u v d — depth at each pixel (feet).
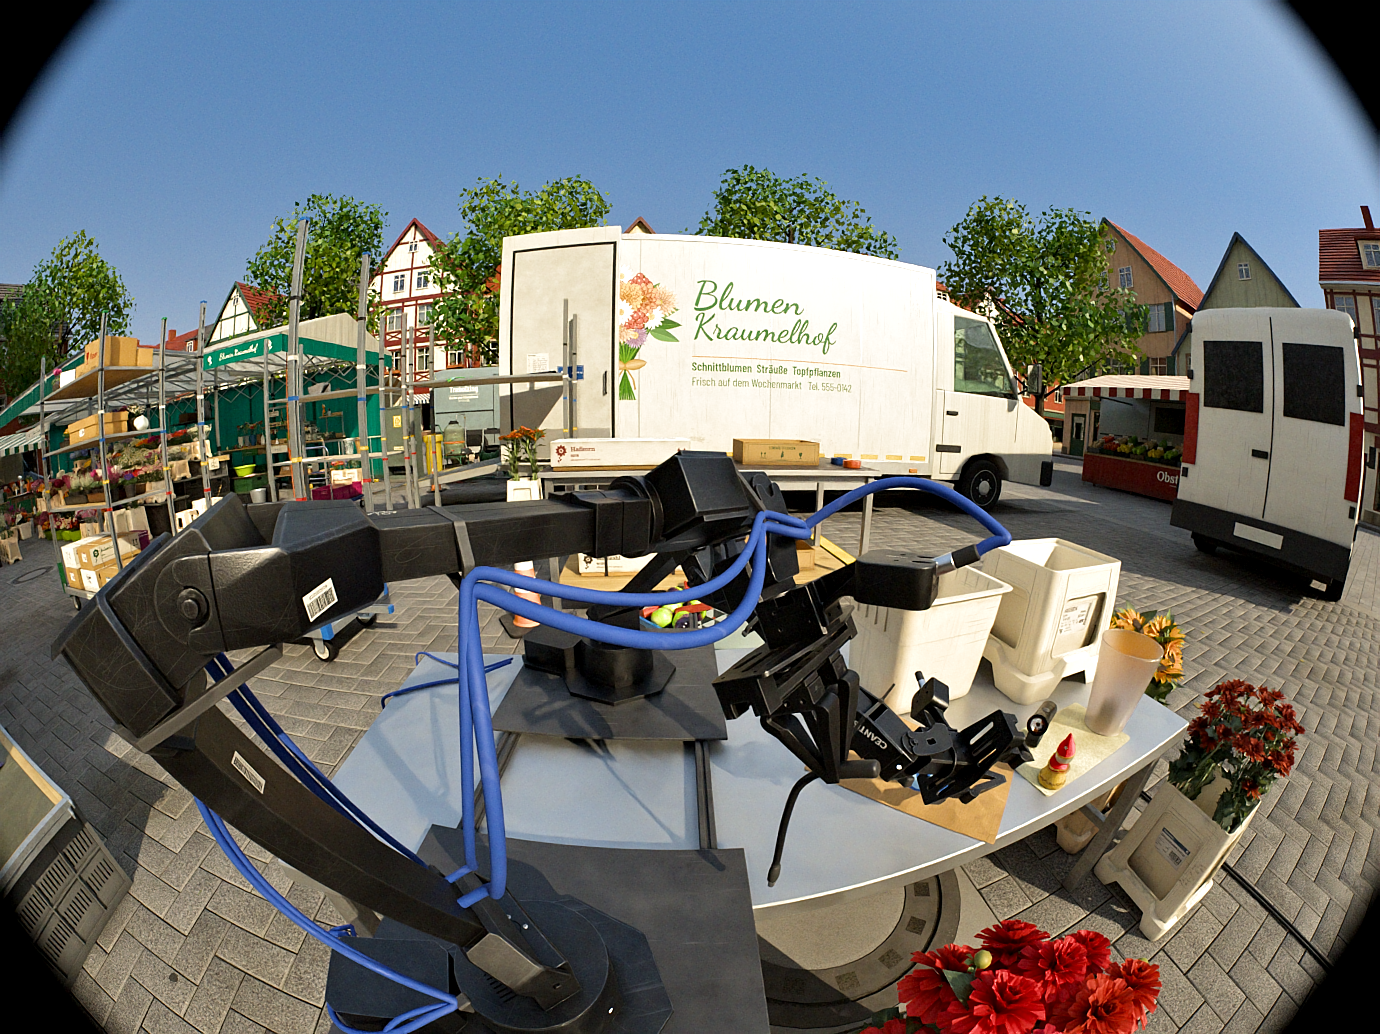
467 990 0.624
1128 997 0.355
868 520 7.094
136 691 0.189
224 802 0.296
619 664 2.451
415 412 23.377
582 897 1.184
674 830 1.603
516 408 12.480
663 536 0.798
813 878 1.334
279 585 0.304
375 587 0.436
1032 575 2.286
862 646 2.522
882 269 13.085
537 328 11.980
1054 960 0.632
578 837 1.536
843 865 1.378
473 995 0.615
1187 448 8.617
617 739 2.085
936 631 2.160
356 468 22.185
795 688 0.867
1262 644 4.052
